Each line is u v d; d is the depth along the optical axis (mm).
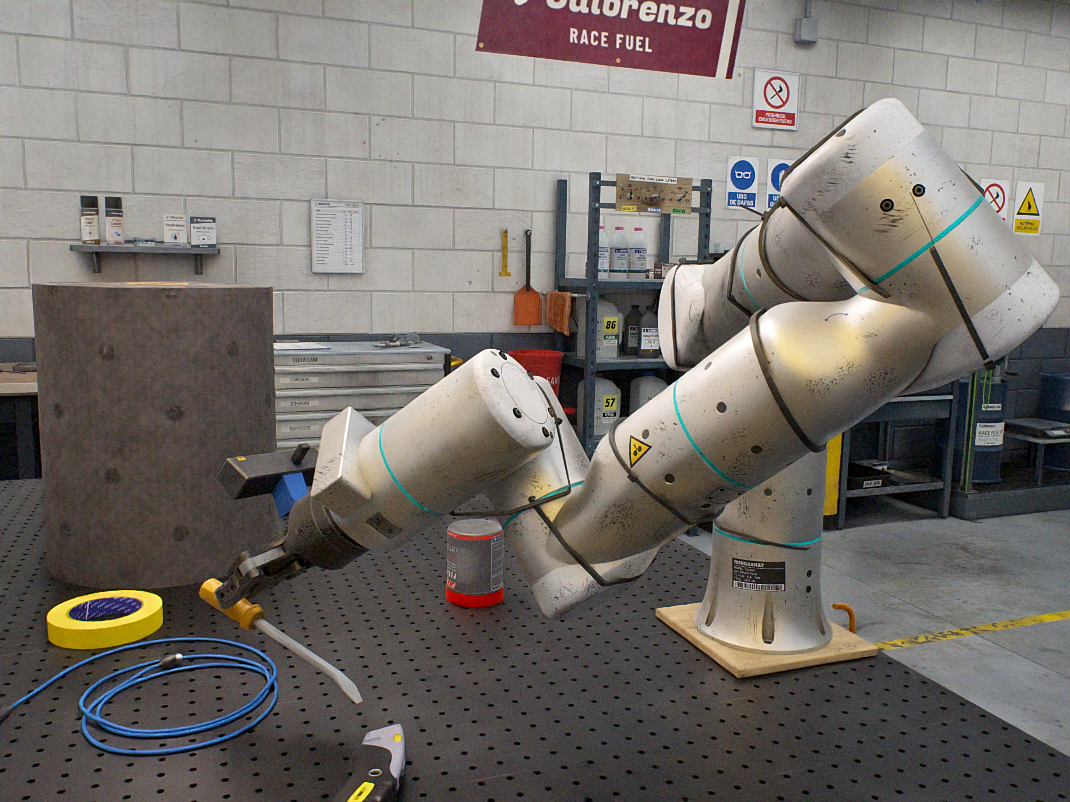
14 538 1392
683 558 1355
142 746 801
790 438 642
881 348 606
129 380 1147
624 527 726
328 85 4020
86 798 722
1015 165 5572
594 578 745
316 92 4005
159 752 786
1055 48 5564
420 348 3864
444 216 4293
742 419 646
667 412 691
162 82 3774
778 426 637
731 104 4785
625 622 1104
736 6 4707
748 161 4861
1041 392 5663
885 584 3877
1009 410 5831
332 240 4107
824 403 618
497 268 4424
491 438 715
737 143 4828
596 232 4125
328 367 3623
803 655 991
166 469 1174
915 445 5576
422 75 4169
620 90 4538
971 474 4953
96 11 3652
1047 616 3542
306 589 1196
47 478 1210
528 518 784
